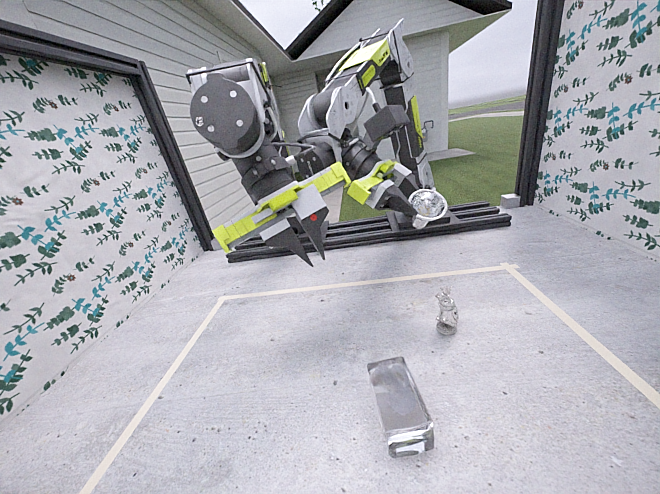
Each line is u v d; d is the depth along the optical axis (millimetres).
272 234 323
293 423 337
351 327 475
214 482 293
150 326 593
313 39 6323
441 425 304
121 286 635
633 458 249
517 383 332
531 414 298
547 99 695
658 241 480
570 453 260
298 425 333
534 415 296
